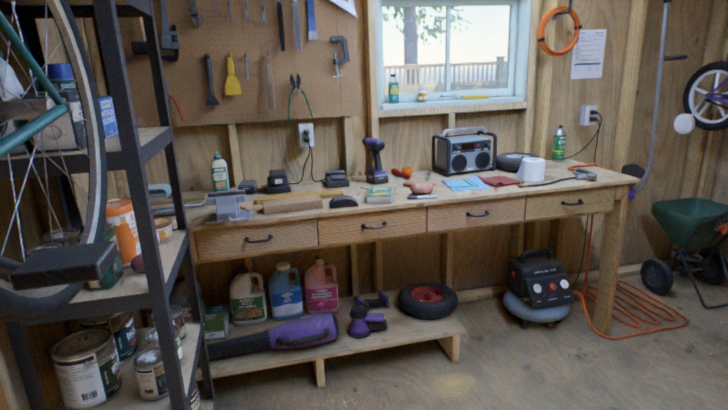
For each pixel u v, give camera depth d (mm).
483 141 2454
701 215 3013
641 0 2664
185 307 2334
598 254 3205
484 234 2942
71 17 963
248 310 2415
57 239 1367
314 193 2147
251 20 2177
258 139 2448
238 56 2207
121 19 2052
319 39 2272
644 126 3001
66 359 1353
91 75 1042
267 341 2146
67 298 797
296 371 2339
